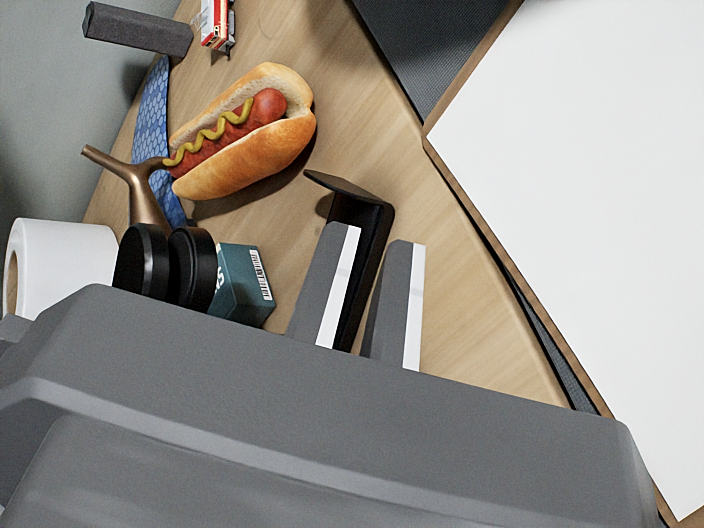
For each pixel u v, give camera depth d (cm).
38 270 61.9
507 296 28.7
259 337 10.1
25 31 58.1
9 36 57.8
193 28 57.9
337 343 36.2
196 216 53.8
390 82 35.7
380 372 10.1
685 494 20.7
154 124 61.5
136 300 10.1
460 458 9.1
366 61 37.3
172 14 63.3
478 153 29.7
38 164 72.9
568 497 8.9
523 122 27.8
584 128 25.3
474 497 8.6
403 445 9.1
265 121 37.6
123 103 70.5
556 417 10.1
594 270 24.6
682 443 21.1
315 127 39.7
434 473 8.8
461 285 30.7
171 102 60.3
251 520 7.9
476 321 29.8
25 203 77.2
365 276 35.0
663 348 22.1
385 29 36.2
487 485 8.8
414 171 33.7
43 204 78.6
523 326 28.0
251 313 42.5
